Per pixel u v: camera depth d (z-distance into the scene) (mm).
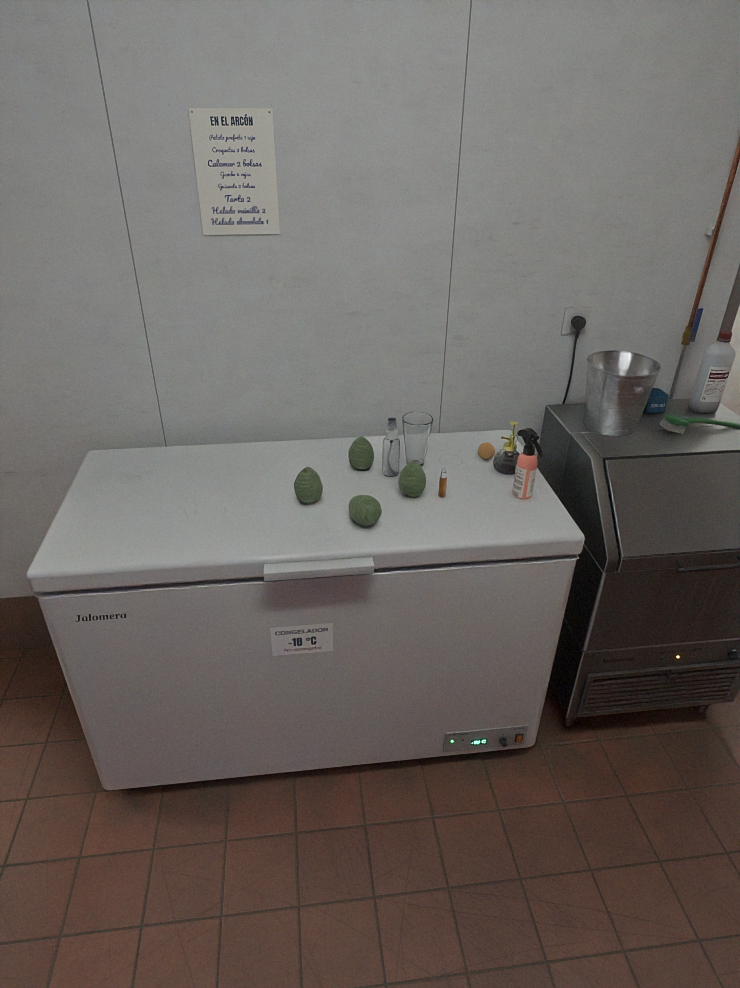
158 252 1796
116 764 1867
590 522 1836
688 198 1891
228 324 1924
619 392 1831
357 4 1557
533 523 1667
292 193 1758
